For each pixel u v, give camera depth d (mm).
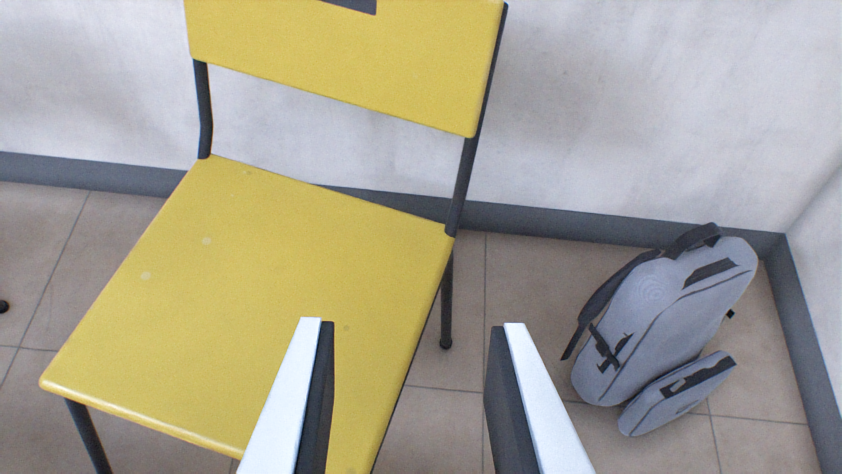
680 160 1388
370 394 850
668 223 1540
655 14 1132
